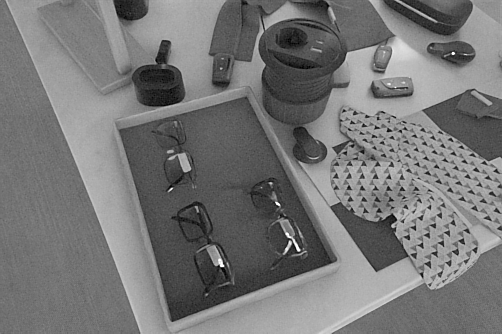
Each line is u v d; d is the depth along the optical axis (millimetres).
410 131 730
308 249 612
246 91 762
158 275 570
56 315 1321
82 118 748
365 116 739
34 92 1802
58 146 1658
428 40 860
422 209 638
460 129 738
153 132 716
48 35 857
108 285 1368
